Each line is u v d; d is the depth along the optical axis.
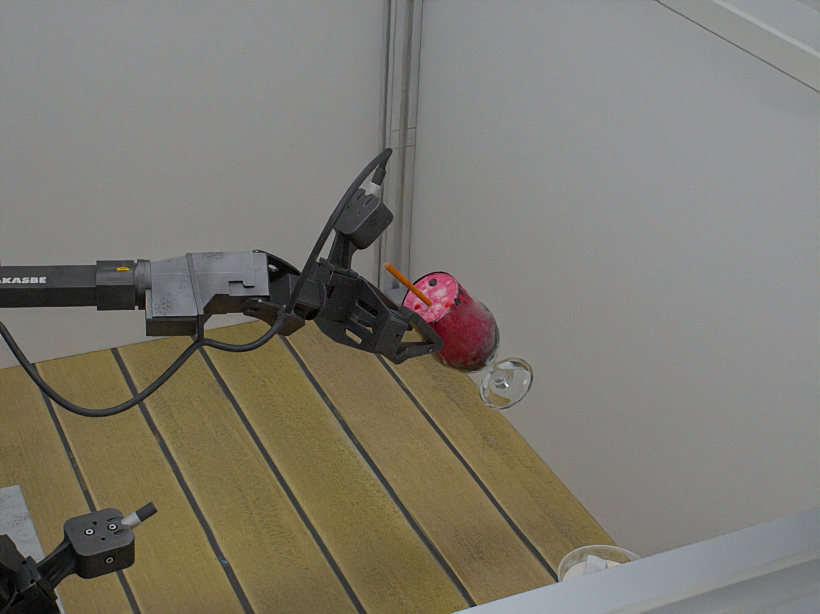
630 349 1.546
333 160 1.972
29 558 1.099
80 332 1.933
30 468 1.724
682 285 1.432
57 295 1.247
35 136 1.770
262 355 1.968
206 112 1.854
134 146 1.834
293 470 1.746
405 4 1.857
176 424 1.817
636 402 1.554
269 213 1.969
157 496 1.689
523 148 1.687
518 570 1.605
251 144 1.905
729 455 1.409
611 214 1.532
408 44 1.896
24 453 1.750
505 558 1.622
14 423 1.803
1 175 1.776
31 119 1.757
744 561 0.324
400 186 2.003
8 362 1.908
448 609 1.544
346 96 1.932
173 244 1.928
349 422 1.839
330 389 1.903
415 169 1.985
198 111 1.849
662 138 1.418
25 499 1.673
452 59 1.817
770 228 1.286
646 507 1.574
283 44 1.854
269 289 1.281
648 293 1.493
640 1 1.410
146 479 1.716
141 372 1.917
